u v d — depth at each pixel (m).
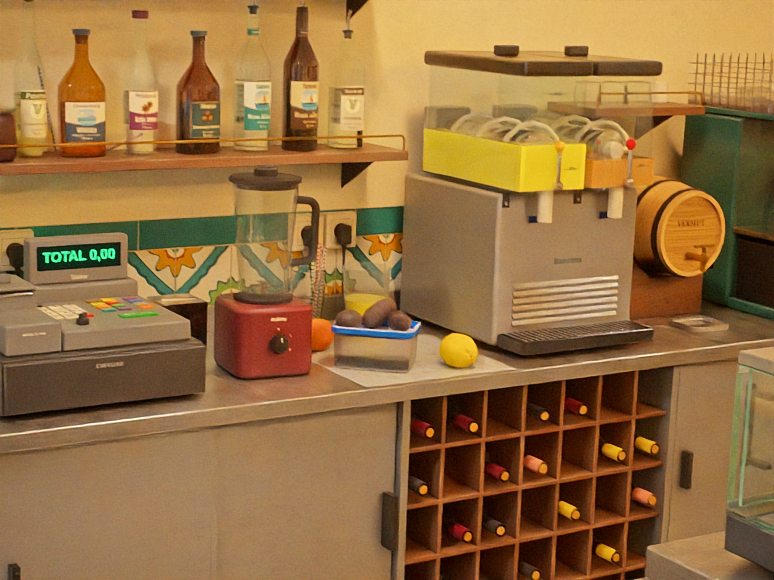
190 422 2.964
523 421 3.441
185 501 3.021
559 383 3.487
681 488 3.714
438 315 3.675
